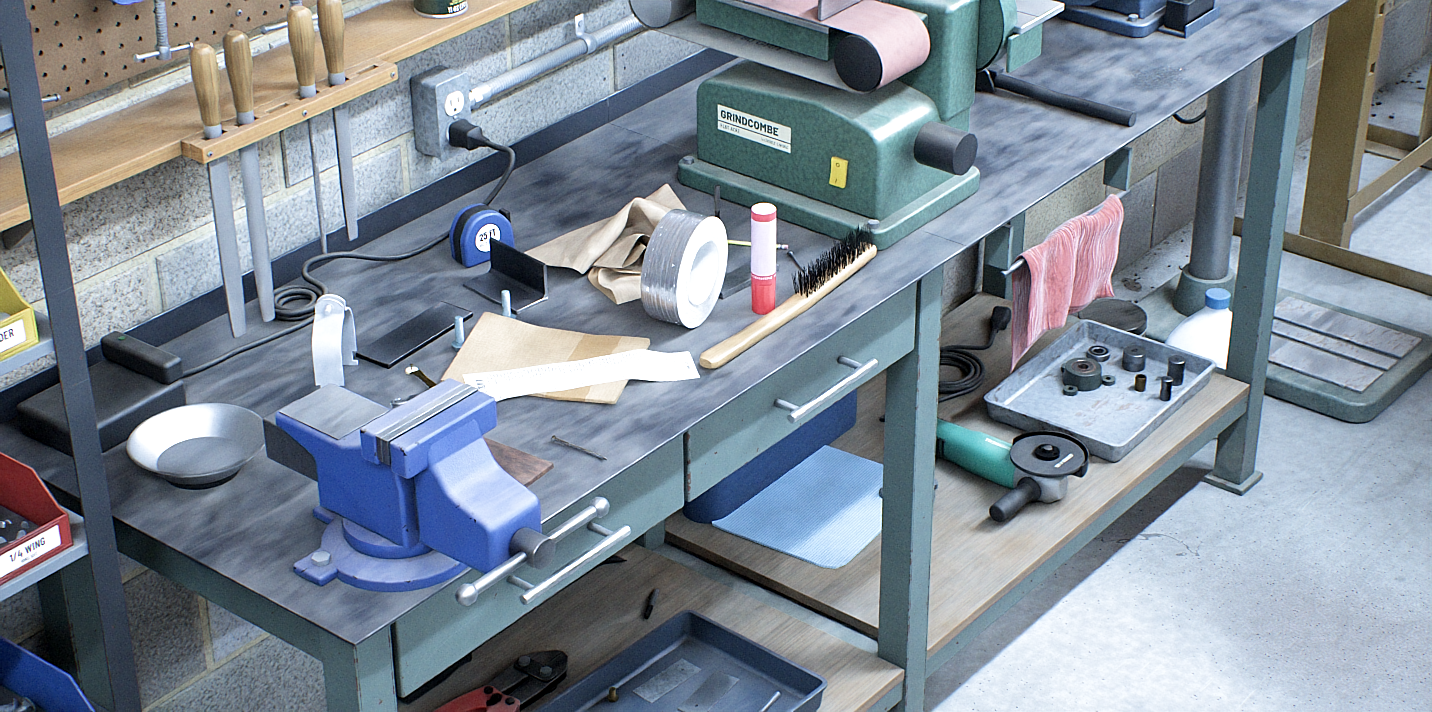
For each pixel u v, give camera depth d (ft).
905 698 11.397
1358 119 15.607
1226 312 14.164
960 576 11.937
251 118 8.888
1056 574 13.162
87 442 8.042
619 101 11.228
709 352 9.258
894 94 10.189
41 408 8.824
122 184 9.132
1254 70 16.713
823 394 9.665
